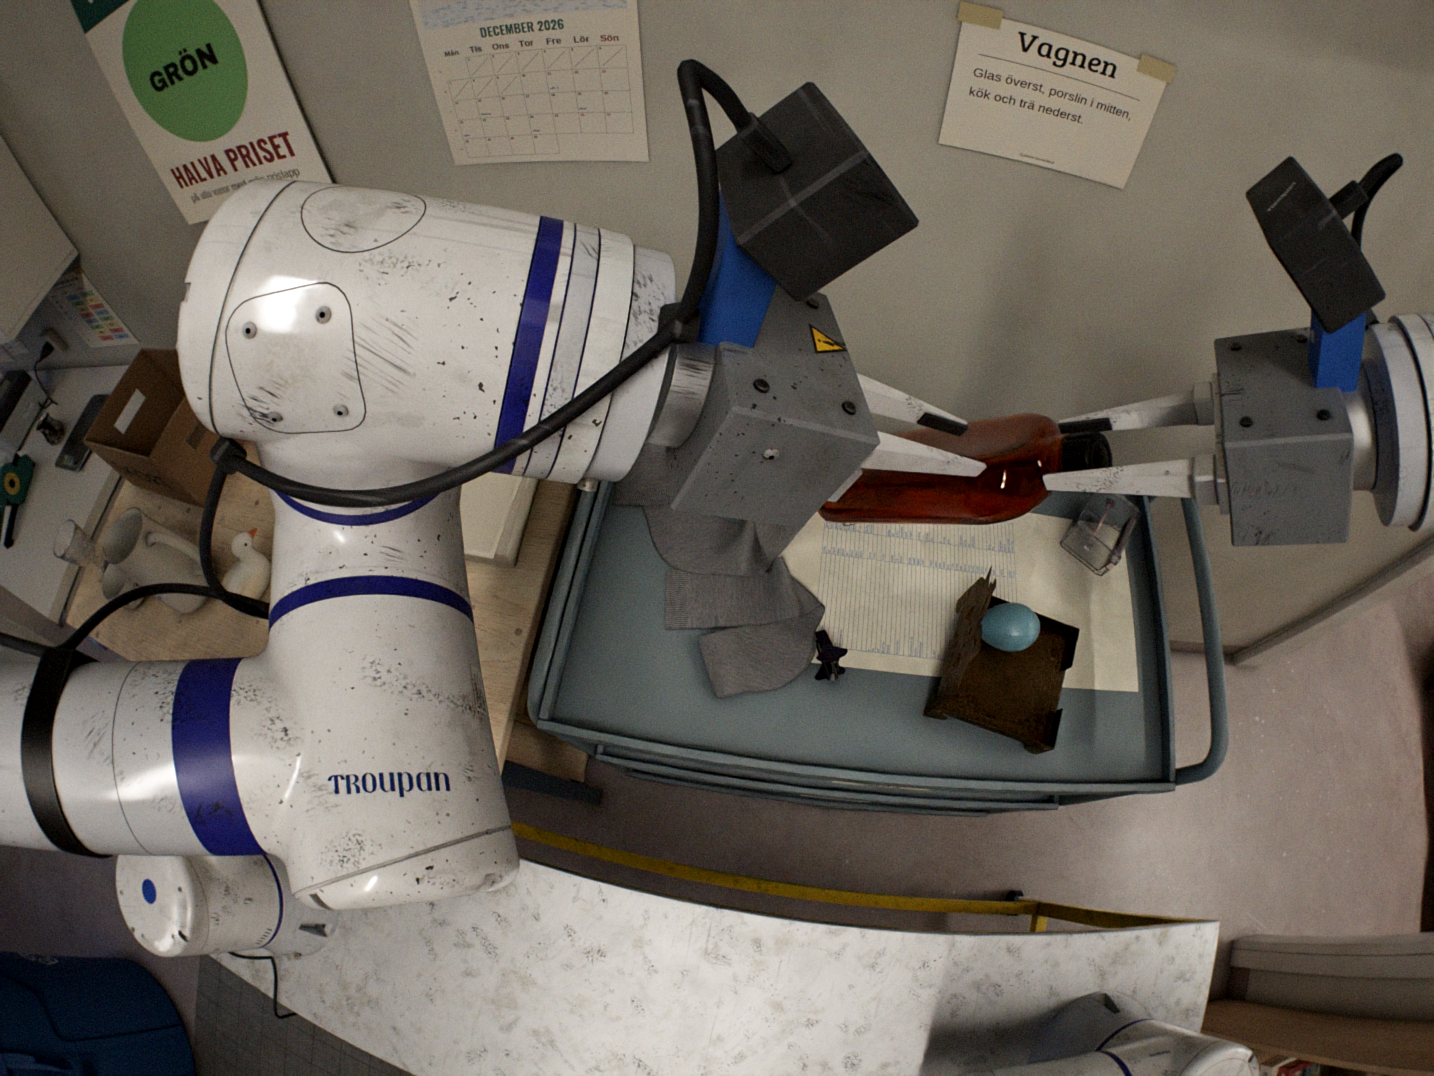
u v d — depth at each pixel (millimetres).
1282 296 522
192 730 163
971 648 608
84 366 1083
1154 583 753
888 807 1238
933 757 674
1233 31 294
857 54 449
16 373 919
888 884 1358
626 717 704
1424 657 1475
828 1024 597
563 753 1287
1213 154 416
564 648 725
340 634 204
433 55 475
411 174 623
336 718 188
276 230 143
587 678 726
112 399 825
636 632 753
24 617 1648
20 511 864
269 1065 1006
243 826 166
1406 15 158
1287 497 189
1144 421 282
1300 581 1095
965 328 734
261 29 404
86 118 443
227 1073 954
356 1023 568
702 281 171
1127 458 882
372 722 192
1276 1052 606
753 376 216
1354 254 120
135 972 1002
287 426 171
